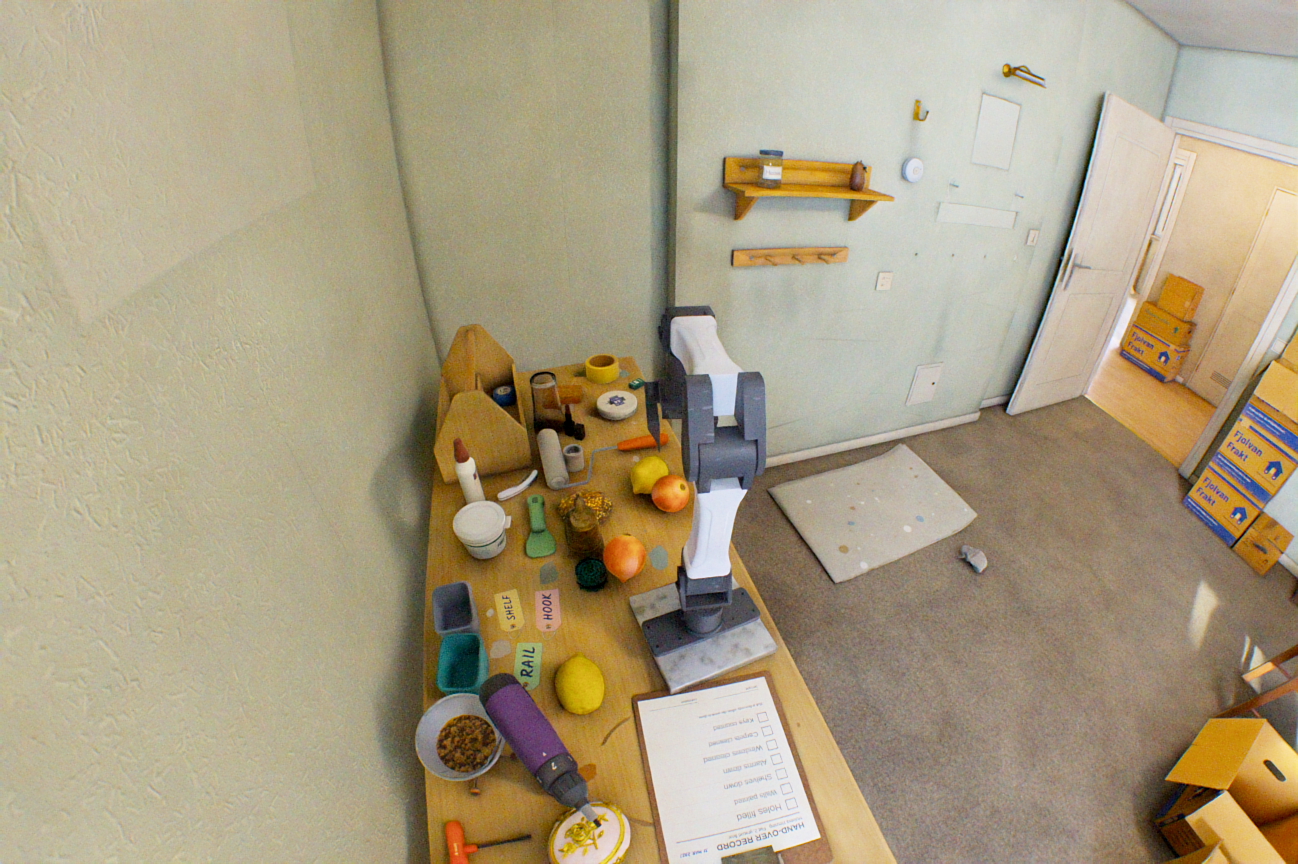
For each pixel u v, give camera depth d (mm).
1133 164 1802
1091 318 2447
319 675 487
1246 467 1598
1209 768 782
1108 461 2351
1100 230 2019
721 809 577
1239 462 1639
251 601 393
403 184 1314
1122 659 1369
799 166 1511
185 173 327
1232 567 1603
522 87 1247
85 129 194
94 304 226
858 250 1791
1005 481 2244
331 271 738
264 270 503
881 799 1150
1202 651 1301
